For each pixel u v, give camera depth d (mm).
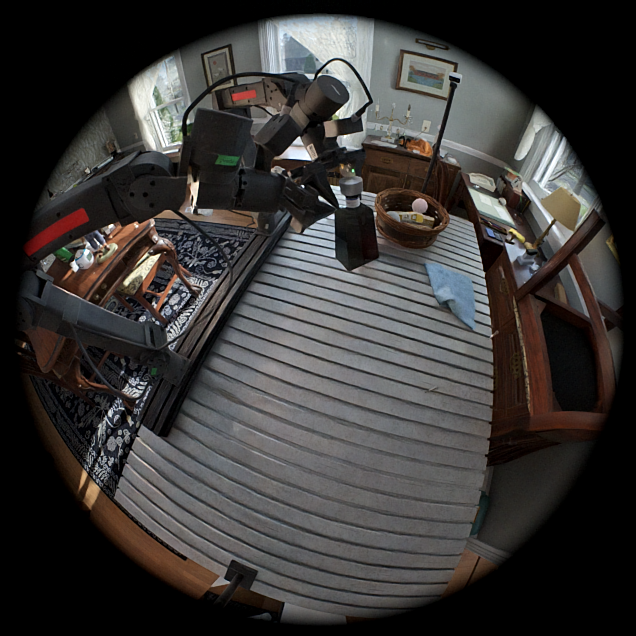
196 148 162
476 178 1341
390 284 641
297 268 663
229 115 144
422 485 364
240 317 589
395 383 494
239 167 209
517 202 1129
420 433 422
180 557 728
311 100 242
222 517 331
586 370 454
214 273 1826
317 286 637
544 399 400
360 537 315
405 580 249
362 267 662
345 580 261
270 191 241
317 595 240
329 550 302
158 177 152
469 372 489
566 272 756
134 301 1693
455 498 340
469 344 540
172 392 428
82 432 1055
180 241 2094
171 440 408
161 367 368
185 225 2249
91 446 1015
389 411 451
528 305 533
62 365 679
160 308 1646
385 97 1376
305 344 535
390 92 1320
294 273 651
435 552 279
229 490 363
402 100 1350
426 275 659
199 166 174
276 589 247
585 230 287
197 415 442
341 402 475
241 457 401
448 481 362
